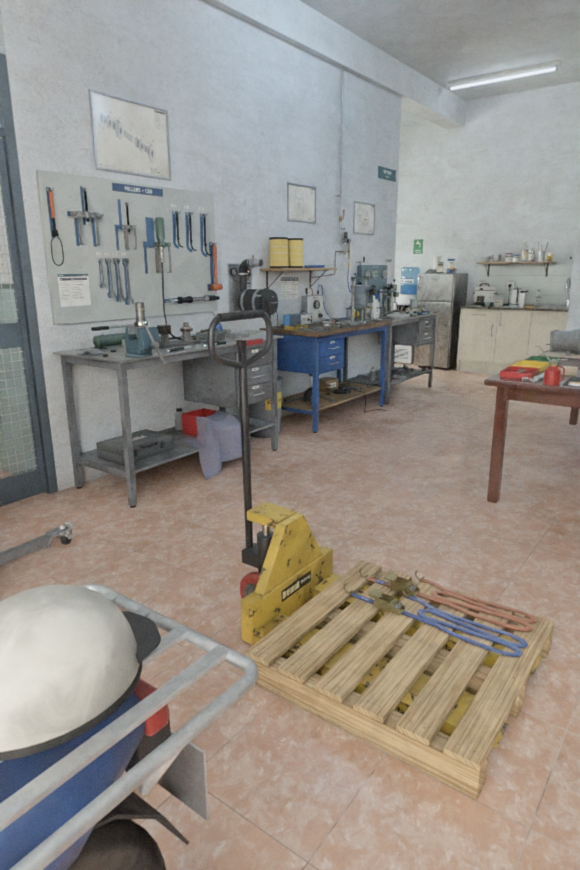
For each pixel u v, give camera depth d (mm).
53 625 720
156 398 4256
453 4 4825
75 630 729
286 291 5295
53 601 751
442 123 7546
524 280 7677
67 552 2914
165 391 4315
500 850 1410
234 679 2004
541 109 7139
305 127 5154
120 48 3590
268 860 1390
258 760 1673
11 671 680
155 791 1576
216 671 2044
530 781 1599
